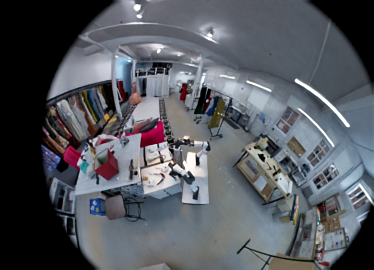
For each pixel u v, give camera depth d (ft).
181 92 17.480
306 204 4.369
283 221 3.224
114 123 6.198
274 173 4.432
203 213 4.039
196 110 11.906
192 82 31.055
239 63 10.735
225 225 3.552
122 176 1.708
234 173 7.383
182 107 15.922
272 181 4.341
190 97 14.787
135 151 2.821
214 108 9.133
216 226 3.424
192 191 2.723
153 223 2.307
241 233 3.035
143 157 3.674
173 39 3.836
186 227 2.947
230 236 2.849
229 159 8.623
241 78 13.893
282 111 9.836
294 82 5.384
